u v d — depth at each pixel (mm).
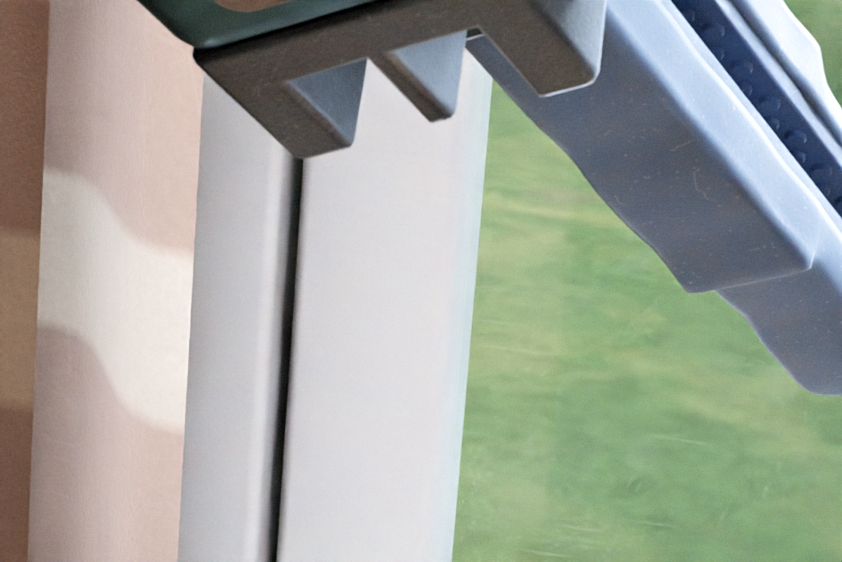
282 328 539
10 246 373
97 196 409
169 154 364
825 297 325
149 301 373
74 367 427
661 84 285
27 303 375
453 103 256
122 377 385
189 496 541
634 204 306
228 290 529
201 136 523
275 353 536
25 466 381
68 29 414
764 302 327
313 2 240
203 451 538
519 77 286
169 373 372
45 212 424
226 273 528
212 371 534
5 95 369
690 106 291
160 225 368
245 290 528
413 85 251
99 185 406
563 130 294
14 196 371
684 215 306
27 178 370
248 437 535
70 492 433
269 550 552
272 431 542
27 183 370
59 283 426
